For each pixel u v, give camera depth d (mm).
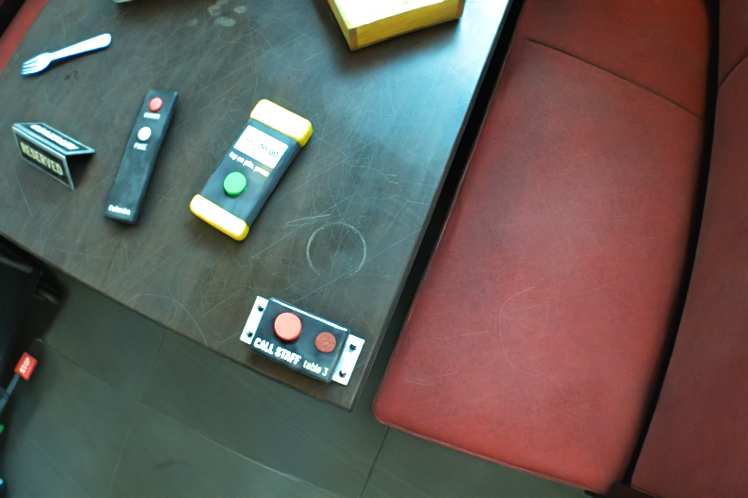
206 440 1222
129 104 624
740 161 688
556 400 810
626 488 727
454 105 622
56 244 579
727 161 736
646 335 836
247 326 557
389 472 1210
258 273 573
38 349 1265
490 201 891
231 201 567
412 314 862
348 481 1204
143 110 597
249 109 620
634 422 804
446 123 616
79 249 578
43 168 594
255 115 589
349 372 547
